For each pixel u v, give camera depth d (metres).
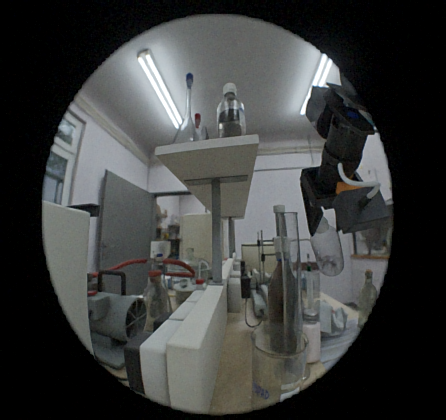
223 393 0.257
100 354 0.304
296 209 2.698
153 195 3.164
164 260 0.548
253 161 0.360
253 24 1.211
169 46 1.422
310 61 1.529
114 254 2.071
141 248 2.685
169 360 0.151
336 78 1.663
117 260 2.118
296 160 2.821
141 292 2.591
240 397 0.244
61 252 0.155
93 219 1.877
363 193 0.187
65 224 0.163
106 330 0.335
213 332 0.226
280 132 2.864
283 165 2.844
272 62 1.617
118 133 2.289
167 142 3.103
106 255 1.931
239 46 1.459
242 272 0.940
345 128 0.175
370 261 1.924
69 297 0.157
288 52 1.474
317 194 0.245
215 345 0.237
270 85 1.924
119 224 2.202
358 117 0.171
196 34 1.325
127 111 2.243
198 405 0.139
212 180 0.452
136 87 1.867
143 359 0.165
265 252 1.350
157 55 1.503
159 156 0.328
